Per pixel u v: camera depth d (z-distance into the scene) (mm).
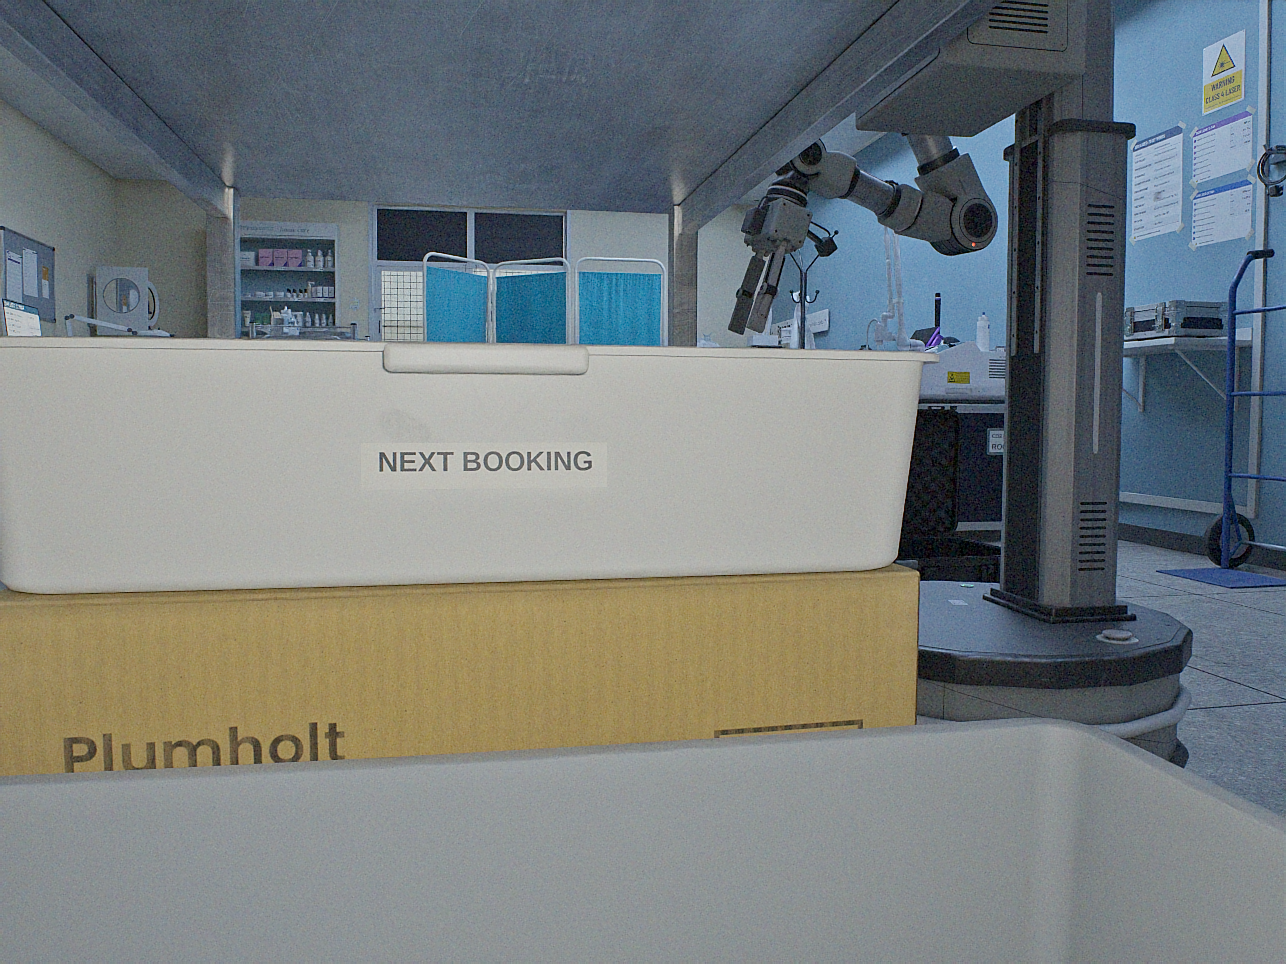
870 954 368
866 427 433
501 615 411
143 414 370
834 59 887
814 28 816
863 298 6893
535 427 402
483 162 1260
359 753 402
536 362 382
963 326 5530
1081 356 1263
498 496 403
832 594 445
